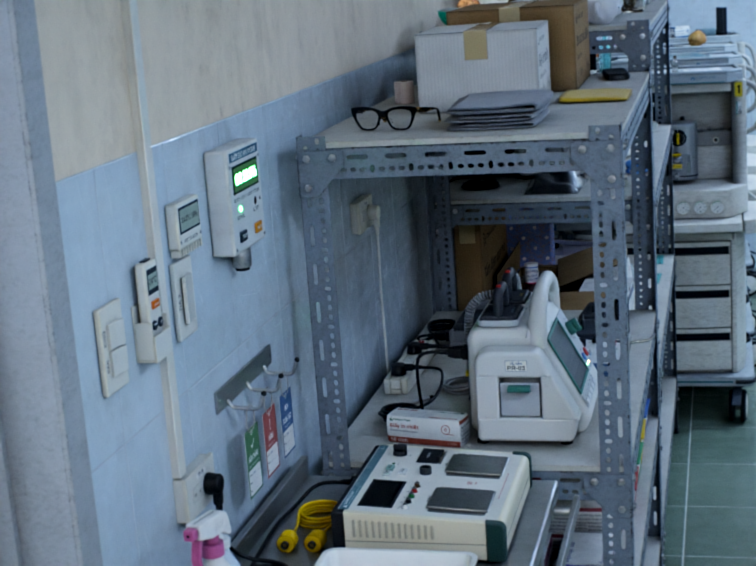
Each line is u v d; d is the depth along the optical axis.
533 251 5.053
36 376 1.790
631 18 3.933
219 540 1.970
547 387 2.751
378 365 3.473
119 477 1.980
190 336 2.253
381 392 3.219
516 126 2.644
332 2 3.111
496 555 2.265
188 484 2.172
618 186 2.529
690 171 5.434
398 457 2.553
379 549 2.240
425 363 3.380
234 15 2.481
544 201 3.788
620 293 2.576
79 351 1.863
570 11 3.212
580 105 2.952
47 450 1.812
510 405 2.776
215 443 2.356
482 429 2.802
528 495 2.549
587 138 2.526
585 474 2.674
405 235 3.789
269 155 2.659
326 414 3.015
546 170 2.556
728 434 5.310
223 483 2.246
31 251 1.749
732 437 5.275
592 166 2.531
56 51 1.811
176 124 2.210
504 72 2.941
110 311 1.936
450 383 3.226
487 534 2.260
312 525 2.484
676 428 5.394
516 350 2.760
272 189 2.674
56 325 1.777
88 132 1.901
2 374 1.801
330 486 2.663
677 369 5.469
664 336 4.284
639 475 3.411
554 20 3.225
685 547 4.351
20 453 1.823
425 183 3.800
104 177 1.946
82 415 1.846
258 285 2.587
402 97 3.223
